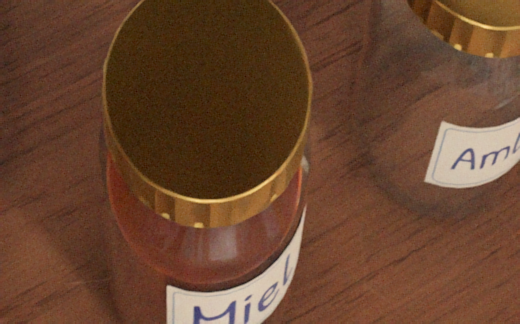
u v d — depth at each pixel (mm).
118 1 538
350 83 528
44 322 480
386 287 493
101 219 498
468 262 499
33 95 518
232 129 393
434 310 490
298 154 397
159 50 403
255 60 403
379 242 500
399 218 505
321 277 493
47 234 494
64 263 490
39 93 518
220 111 395
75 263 490
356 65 531
